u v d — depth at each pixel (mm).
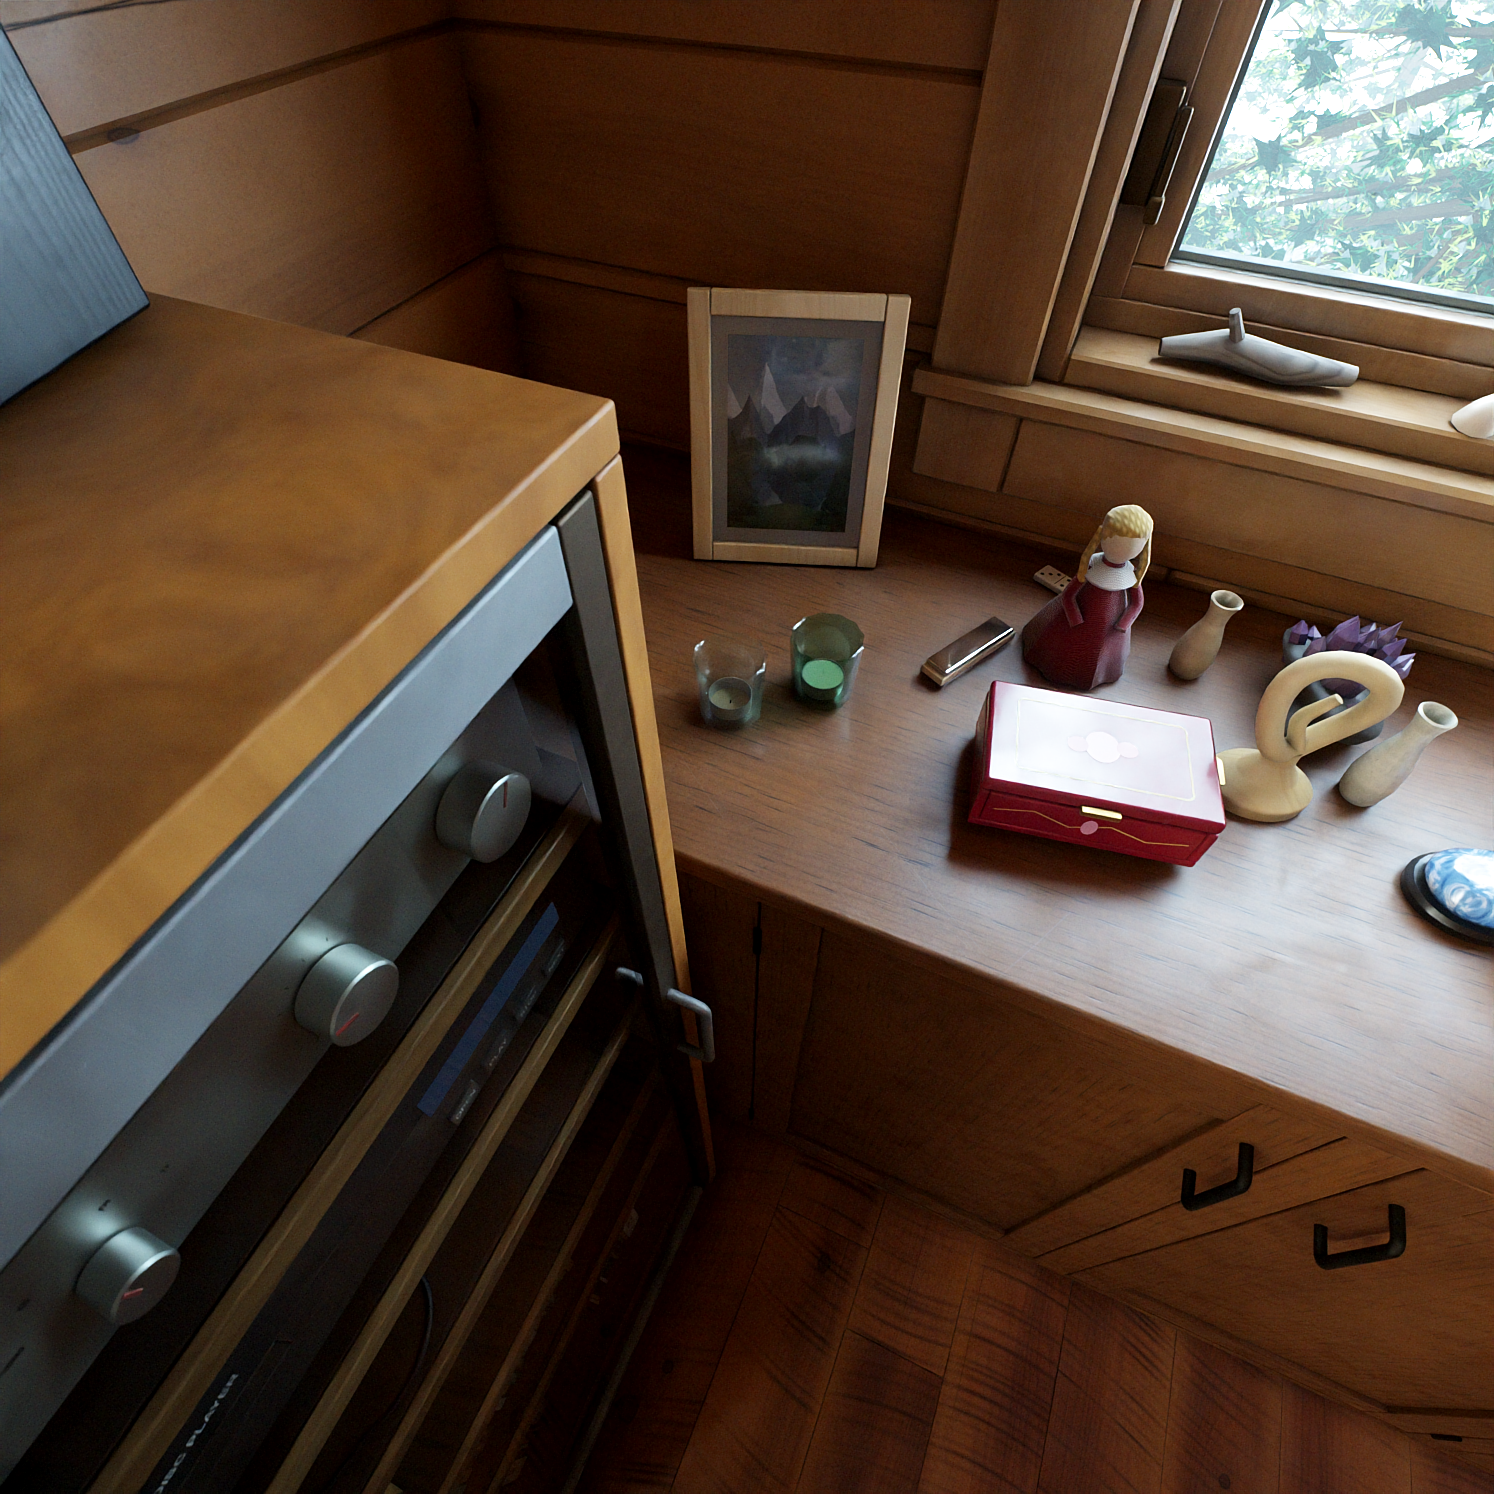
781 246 736
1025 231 631
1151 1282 984
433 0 683
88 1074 163
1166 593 802
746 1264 1217
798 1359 1144
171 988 176
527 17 682
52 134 253
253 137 587
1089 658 700
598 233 799
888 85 614
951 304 694
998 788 578
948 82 598
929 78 602
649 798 422
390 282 742
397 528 220
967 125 612
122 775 167
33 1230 162
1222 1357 1144
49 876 152
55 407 262
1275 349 654
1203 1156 659
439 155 745
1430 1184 543
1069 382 720
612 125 719
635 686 358
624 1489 1055
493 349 898
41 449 246
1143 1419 1101
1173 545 789
